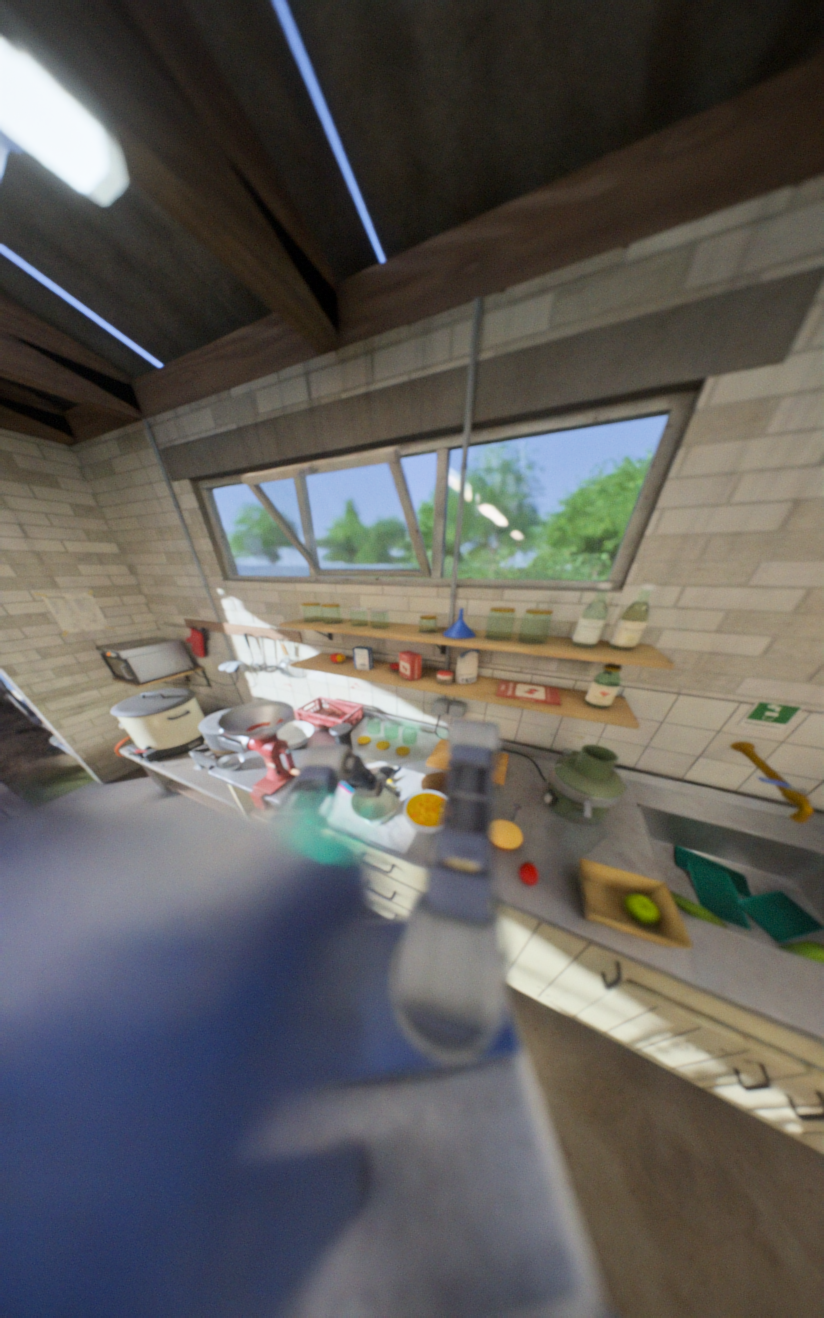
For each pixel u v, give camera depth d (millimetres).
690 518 751
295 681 1784
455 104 566
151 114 457
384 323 812
